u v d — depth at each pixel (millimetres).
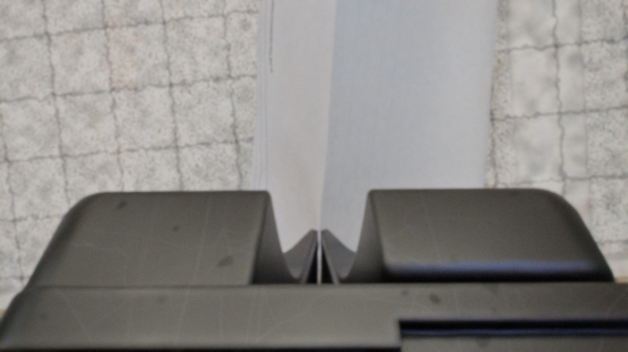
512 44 220
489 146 225
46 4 239
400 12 204
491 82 205
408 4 203
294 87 155
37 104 243
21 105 244
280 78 166
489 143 225
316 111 141
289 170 170
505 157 224
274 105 174
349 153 222
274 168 182
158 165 240
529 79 221
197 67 234
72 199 245
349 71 217
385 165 214
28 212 248
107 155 242
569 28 218
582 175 222
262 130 189
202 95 235
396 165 211
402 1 204
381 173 215
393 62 208
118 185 242
